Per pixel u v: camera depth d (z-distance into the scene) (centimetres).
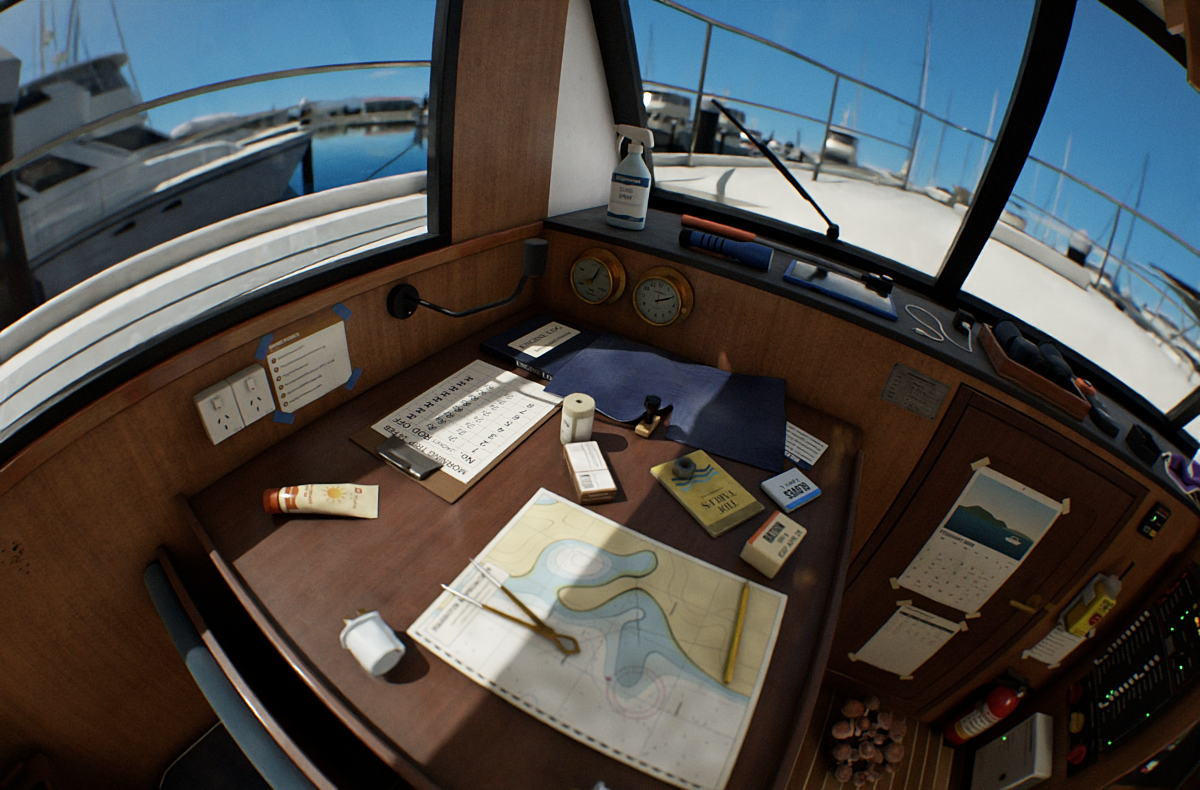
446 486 63.2
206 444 53.7
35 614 26.9
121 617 42.4
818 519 65.4
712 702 41.4
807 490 68.8
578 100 97.2
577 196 114.9
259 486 57.6
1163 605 42.3
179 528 51.9
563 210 112.3
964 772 91.1
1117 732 37.5
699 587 53.6
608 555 56.6
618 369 90.4
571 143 102.8
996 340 73.5
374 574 50.2
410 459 65.4
